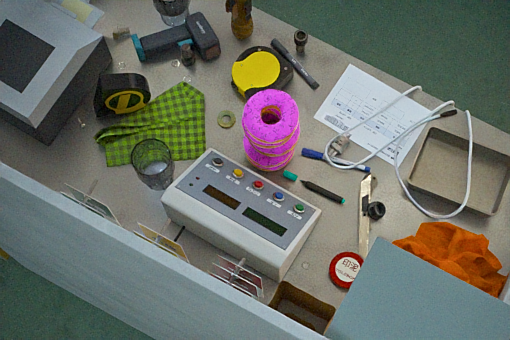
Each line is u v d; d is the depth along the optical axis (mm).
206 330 1576
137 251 1120
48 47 1689
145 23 1874
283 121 1594
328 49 1862
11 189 1195
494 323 1129
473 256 1719
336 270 1733
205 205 1650
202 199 1656
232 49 1861
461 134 1820
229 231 1634
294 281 1746
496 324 1129
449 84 2820
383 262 1147
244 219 1653
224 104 1832
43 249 1763
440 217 1755
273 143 1605
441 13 2878
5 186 1198
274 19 1878
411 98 1838
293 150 1781
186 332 1820
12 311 2641
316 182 1794
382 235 1769
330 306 1599
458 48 2850
